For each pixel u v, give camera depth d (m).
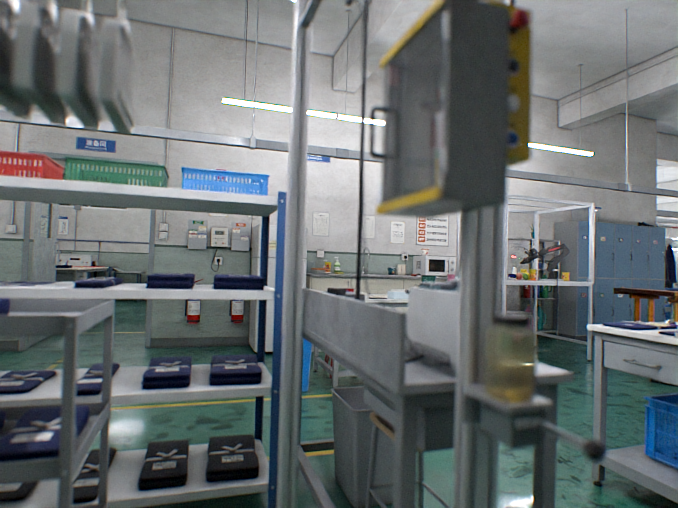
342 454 1.930
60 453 1.008
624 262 6.773
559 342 6.270
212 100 5.278
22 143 4.636
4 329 0.999
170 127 5.120
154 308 5.027
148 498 1.579
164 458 1.795
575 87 6.486
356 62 4.980
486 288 0.871
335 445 2.029
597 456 0.647
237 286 1.740
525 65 0.833
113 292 1.557
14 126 4.615
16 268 4.598
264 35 5.295
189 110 5.191
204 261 5.213
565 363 4.820
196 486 1.667
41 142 4.694
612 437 2.655
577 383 3.953
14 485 1.573
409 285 5.427
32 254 4.738
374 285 5.278
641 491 1.990
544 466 1.114
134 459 1.874
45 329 1.026
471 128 0.714
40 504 1.496
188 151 5.179
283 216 1.753
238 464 1.750
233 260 5.321
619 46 5.257
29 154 1.587
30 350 4.627
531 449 2.451
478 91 0.720
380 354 1.059
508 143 0.812
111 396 1.548
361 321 1.189
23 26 0.668
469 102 0.714
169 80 5.125
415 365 1.153
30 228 4.651
